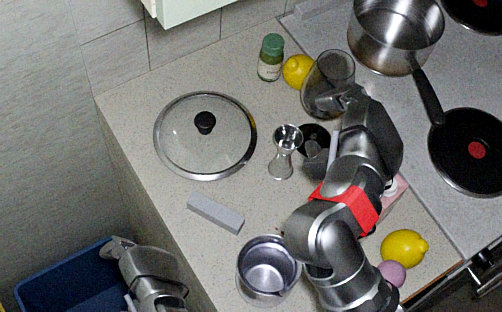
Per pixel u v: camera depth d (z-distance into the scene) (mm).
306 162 661
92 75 1023
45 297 1601
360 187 554
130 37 999
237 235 971
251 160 1038
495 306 1869
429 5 1142
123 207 1535
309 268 590
